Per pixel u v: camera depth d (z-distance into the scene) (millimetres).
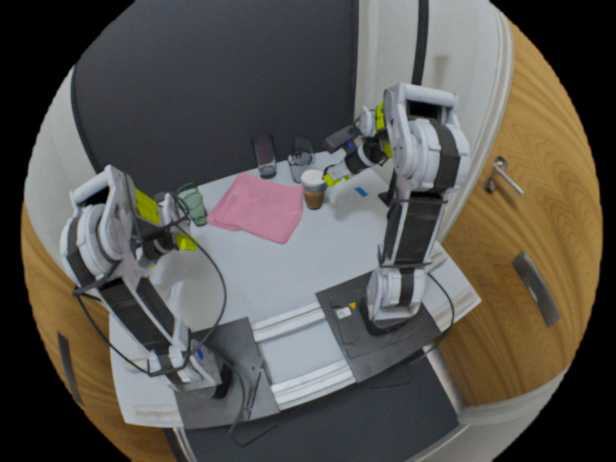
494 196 588
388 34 635
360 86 865
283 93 666
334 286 480
